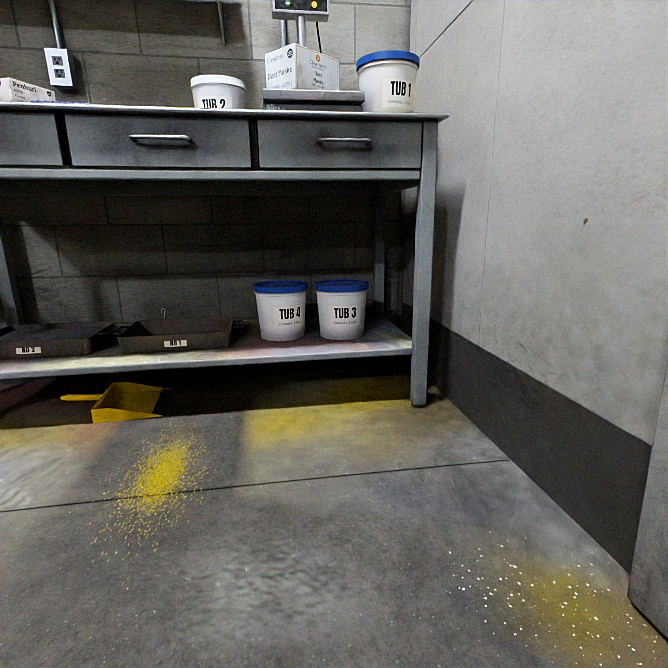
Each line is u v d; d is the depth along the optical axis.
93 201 1.759
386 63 1.327
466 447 1.222
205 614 0.718
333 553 0.841
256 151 1.240
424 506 0.974
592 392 0.853
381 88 1.352
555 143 0.924
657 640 0.669
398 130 1.253
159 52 1.669
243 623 0.701
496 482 1.059
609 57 0.777
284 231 1.896
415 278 1.389
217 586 0.771
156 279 1.866
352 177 1.267
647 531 0.681
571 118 0.875
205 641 0.673
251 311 1.960
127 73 1.670
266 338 1.588
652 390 0.721
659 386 0.708
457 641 0.667
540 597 0.742
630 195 0.744
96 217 1.774
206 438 1.295
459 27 1.333
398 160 1.273
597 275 0.825
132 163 1.173
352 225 1.933
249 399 1.574
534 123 0.991
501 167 1.134
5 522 0.952
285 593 0.754
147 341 1.443
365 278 2.000
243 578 0.787
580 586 0.763
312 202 1.883
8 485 1.085
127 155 1.167
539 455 1.032
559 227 0.923
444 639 0.670
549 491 1.002
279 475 1.100
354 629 0.687
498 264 1.170
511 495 1.009
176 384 1.734
